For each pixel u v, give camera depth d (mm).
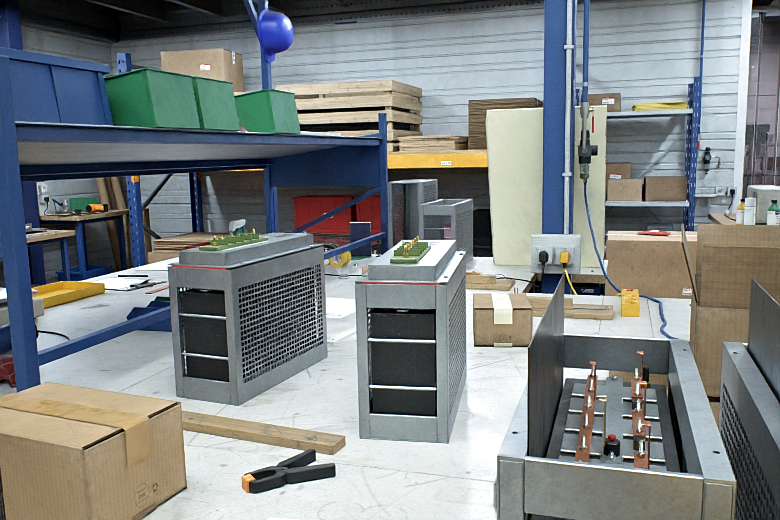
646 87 5988
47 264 6750
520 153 3134
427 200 3453
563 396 855
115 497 1022
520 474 554
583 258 3260
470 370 1767
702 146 5920
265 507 1100
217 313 1547
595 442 711
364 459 1265
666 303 2452
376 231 6221
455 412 1450
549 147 2923
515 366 1792
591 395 798
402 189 3634
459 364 1529
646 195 5602
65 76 1678
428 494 1130
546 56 2874
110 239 7241
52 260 6814
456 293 1457
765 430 610
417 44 6514
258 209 7259
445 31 6420
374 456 1277
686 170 5936
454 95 6488
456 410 1471
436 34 6448
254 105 2491
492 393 1596
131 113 1864
